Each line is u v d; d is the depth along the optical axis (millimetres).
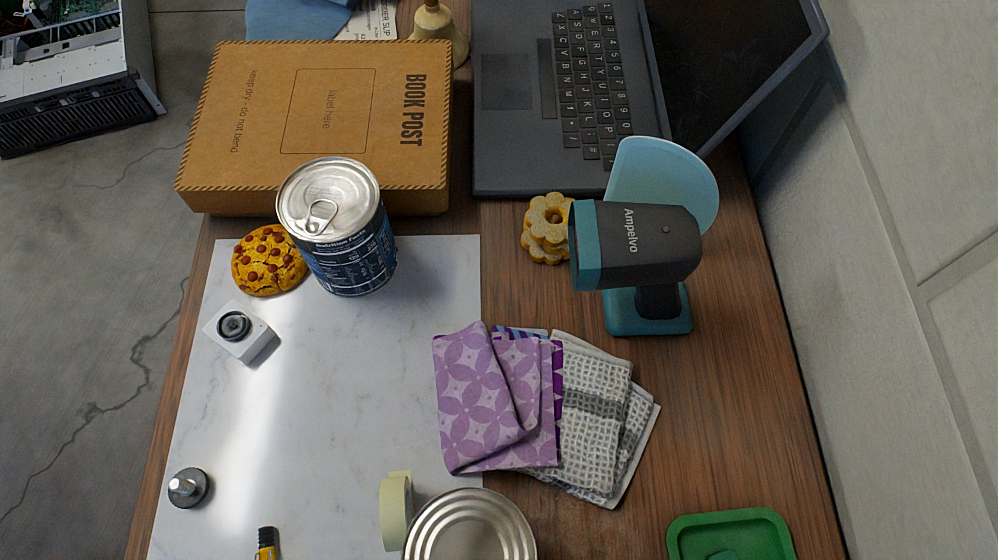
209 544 477
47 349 1337
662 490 500
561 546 480
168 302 1393
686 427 525
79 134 1608
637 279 447
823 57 530
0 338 1348
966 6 365
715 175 651
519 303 579
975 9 358
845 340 505
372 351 554
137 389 1297
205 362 548
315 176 511
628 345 560
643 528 486
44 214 1504
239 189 566
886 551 454
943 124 387
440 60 646
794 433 523
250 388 537
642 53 714
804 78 563
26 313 1377
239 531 482
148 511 489
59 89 1472
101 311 1381
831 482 529
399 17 763
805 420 528
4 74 1496
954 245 381
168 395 534
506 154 642
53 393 1290
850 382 499
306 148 590
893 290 442
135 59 1598
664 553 478
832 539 483
